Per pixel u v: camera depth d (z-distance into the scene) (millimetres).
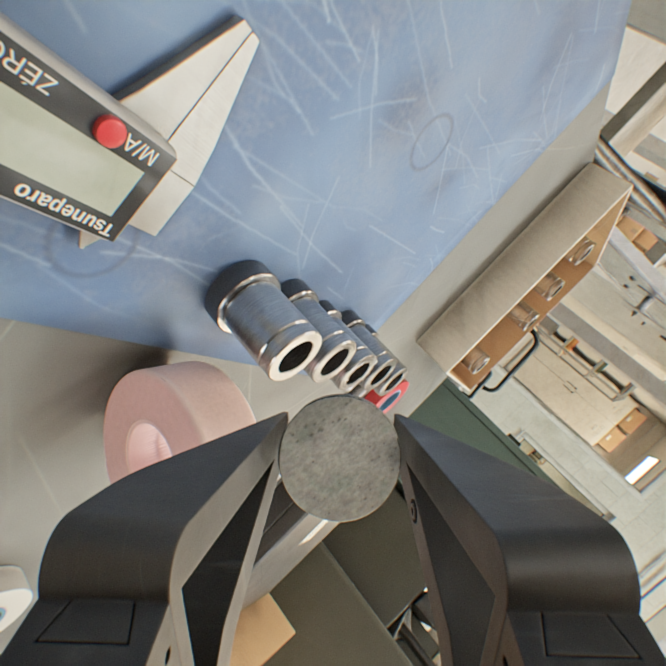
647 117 1019
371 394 422
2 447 162
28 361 144
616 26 246
